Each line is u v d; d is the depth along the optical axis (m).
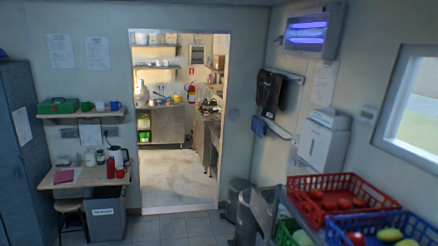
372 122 1.242
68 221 2.824
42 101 2.218
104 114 2.210
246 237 2.348
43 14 2.071
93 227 2.454
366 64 1.287
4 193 2.101
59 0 2.045
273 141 2.340
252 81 2.533
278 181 2.270
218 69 3.276
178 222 2.833
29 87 2.165
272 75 2.107
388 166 1.185
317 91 1.679
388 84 1.175
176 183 3.587
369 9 1.258
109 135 2.494
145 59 4.495
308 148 1.596
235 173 2.921
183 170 3.940
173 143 4.934
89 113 2.196
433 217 0.998
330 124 1.392
